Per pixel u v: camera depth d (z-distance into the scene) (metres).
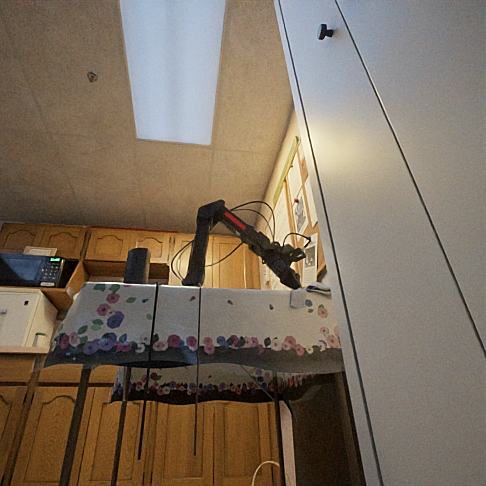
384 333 0.505
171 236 3.082
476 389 0.337
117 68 1.973
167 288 0.915
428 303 0.415
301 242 1.876
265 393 1.514
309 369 0.846
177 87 2.094
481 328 0.336
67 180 2.784
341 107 0.706
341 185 0.686
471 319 0.351
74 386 2.042
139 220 3.301
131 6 1.697
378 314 0.524
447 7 0.408
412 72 0.472
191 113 2.262
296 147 2.053
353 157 0.640
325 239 0.749
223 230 3.488
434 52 0.428
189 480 1.855
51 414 1.932
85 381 0.787
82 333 0.813
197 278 1.117
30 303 2.342
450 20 0.402
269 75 2.035
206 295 0.921
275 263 1.158
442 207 0.401
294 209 2.038
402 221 0.478
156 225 3.381
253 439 2.022
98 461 1.846
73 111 2.217
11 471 1.770
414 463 0.419
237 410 2.098
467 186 0.365
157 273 3.054
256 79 2.056
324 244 0.753
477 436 0.331
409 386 0.440
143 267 1.080
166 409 2.033
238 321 0.894
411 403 0.433
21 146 2.460
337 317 0.664
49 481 1.761
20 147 2.468
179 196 3.002
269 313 0.919
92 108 2.202
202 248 1.186
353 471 0.769
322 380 1.102
